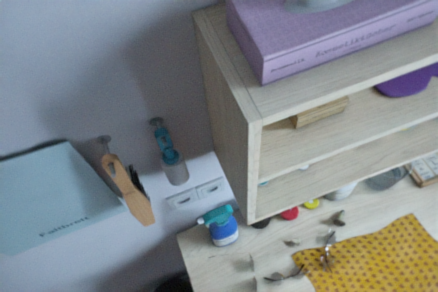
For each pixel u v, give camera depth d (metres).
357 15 0.432
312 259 1.190
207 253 1.212
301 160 0.628
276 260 1.193
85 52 0.512
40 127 0.602
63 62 0.513
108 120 0.646
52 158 0.652
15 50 0.475
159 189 0.951
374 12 0.433
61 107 0.581
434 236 1.216
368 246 1.205
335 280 1.160
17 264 0.997
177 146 0.806
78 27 0.478
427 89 0.685
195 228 1.252
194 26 0.535
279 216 1.260
